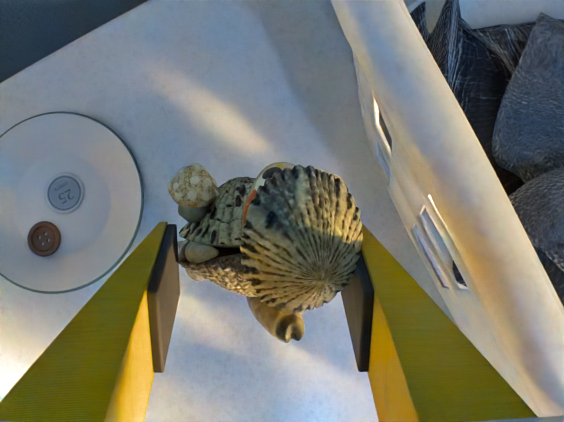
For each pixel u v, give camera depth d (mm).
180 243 176
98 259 411
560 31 372
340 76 442
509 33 400
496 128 413
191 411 418
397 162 297
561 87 385
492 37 401
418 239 402
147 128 438
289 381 420
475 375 98
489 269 149
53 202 422
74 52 443
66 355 102
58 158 427
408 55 152
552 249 337
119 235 412
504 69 428
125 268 131
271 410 418
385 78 154
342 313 425
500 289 148
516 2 449
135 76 441
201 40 444
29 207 423
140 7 448
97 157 423
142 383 118
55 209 422
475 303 273
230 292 426
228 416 417
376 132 335
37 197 424
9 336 422
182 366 421
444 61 394
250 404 418
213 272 146
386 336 113
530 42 381
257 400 419
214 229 146
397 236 430
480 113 428
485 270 150
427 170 154
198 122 438
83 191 424
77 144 423
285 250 123
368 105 323
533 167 390
